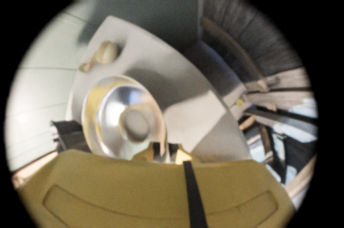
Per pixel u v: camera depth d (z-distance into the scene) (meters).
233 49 0.348
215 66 0.675
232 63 0.512
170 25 0.304
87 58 0.147
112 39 0.116
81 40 0.143
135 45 0.112
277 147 0.472
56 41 0.076
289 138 0.276
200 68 0.731
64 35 0.082
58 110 0.277
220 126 0.116
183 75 0.111
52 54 0.096
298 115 0.151
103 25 0.105
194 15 0.266
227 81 0.685
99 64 0.143
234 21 0.172
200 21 0.324
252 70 0.340
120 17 0.153
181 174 0.051
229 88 0.698
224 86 0.713
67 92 0.264
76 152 0.057
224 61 0.587
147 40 0.104
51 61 0.110
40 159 0.269
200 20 0.315
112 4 0.088
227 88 0.709
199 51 0.667
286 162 0.342
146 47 0.109
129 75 0.133
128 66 0.128
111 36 0.114
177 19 0.273
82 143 0.158
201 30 0.441
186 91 0.117
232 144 0.117
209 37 0.459
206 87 0.107
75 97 0.202
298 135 0.130
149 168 0.054
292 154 0.259
